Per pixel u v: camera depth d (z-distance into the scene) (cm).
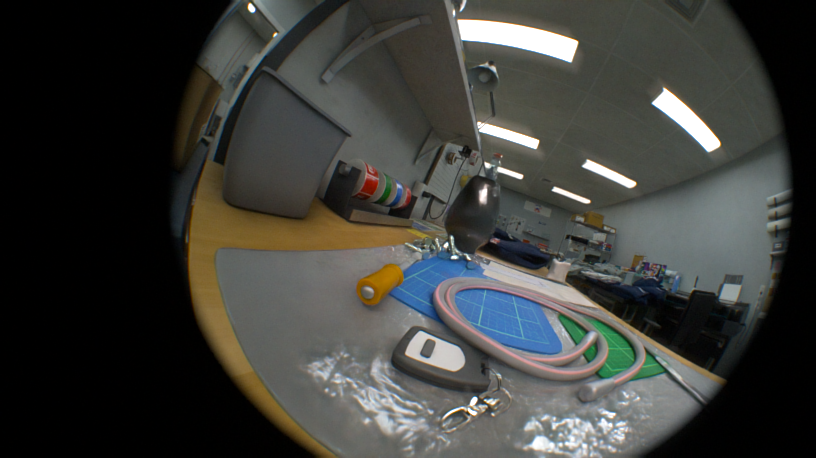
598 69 121.9
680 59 53.4
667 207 202.5
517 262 66.1
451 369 6.9
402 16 23.8
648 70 87.7
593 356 10.9
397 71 44.3
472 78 75.0
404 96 53.0
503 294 27.1
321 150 17.5
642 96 116.6
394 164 63.1
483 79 70.9
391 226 46.5
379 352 6.9
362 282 10.3
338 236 20.9
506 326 16.2
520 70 169.2
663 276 134.2
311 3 67.7
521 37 121.5
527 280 44.0
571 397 5.6
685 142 118.1
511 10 100.4
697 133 90.3
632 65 95.0
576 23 89.0
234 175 5.9
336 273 12.6
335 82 27.3
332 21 16.9
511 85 198.5
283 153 12.0
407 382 5.5
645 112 130.7
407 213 59.3
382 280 11.7
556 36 107.6
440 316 12.8
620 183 285.8
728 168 71.3
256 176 9.0
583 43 104.5
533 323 18.3
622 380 5.4
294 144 13.2
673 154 148.3
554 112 214.0
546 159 352.1
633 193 303.7
